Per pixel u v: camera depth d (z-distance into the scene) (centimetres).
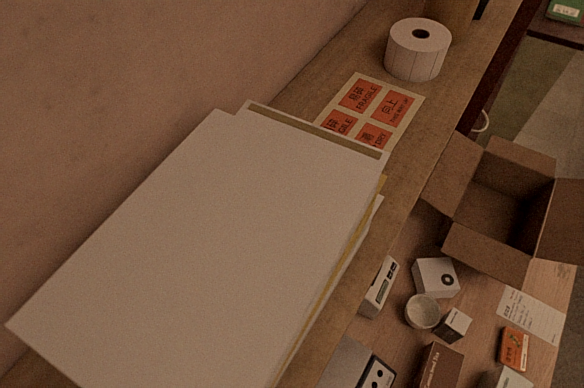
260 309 26.5
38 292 27.6
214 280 27.8
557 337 86.6
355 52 59.5
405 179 44.6
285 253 28.9
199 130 36.9
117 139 32.6
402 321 90.0
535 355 84.6
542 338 86.6
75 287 27.8
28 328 26.1
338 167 33.7
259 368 24.2
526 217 103.3
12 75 23.0
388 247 39.5
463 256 84.0
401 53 52.1
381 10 66.6
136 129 34.0
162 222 30.9
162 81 34.0
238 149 35.3
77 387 32.5
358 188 32.3
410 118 50.4
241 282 27.7
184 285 27.7
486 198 109.3
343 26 64.2
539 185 100.4
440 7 55.3
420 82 54.8
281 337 25.3
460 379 82.3
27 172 26.7
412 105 51.9
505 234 102.3
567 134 236.1
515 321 89.0
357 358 76.7
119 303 27.0
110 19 26.9
